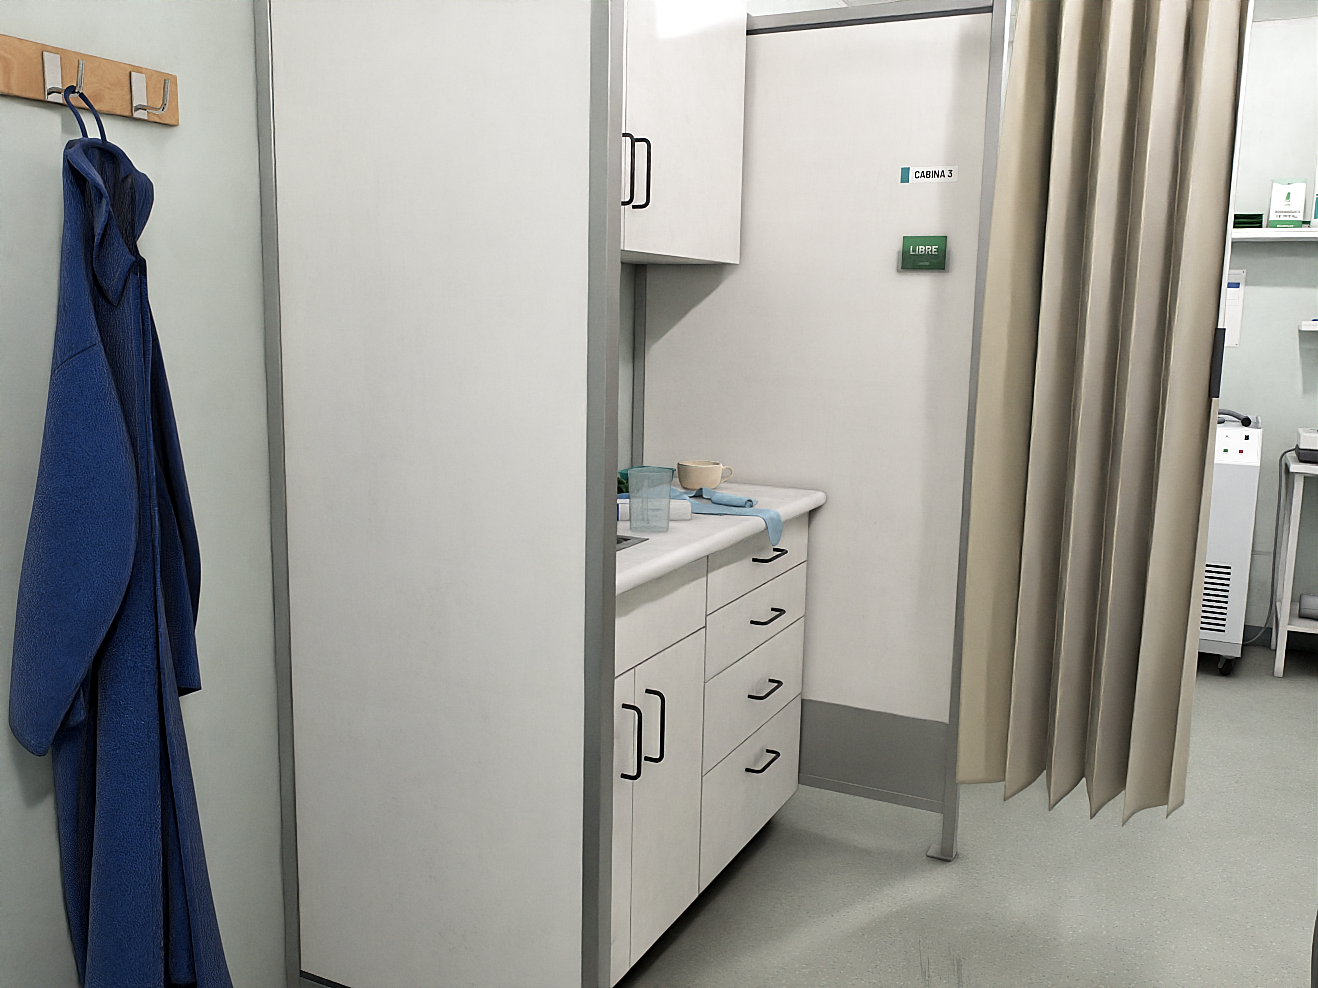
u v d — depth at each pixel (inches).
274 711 76.14
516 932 69.80
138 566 58.41
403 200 66.41
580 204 61.32
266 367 72.60
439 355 66.71
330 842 75.79
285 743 76.22
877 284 105.46
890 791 111.26
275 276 71.27
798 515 107.98
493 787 69.12
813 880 104.77
